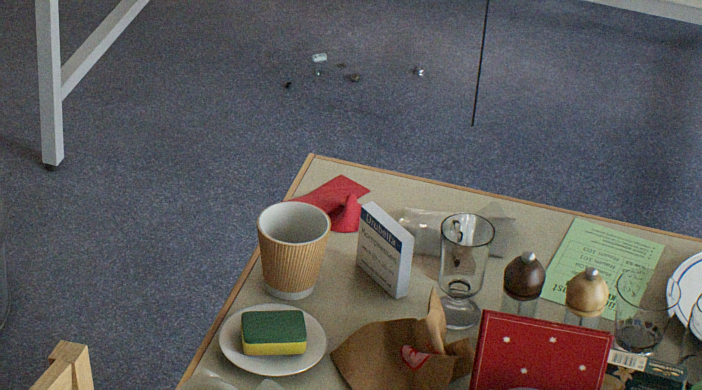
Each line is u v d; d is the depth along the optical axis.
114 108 3.969
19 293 3.349
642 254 2.241
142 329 3.243
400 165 3.735
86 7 4.417
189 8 4.404
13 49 4.225
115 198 3.640
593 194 3.615
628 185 3.642
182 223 3.554
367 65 4.130
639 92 3.996
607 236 2.281
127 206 3.613
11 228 3.546
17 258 3.453
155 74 4.105
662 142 3.795
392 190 2.398
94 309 3.301
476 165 3.728
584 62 4.129
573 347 1.870
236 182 3.687
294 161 3.757
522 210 2.345
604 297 1.932
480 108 3.943
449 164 3.734
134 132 3.874
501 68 4.108
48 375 1.753
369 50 4.196
